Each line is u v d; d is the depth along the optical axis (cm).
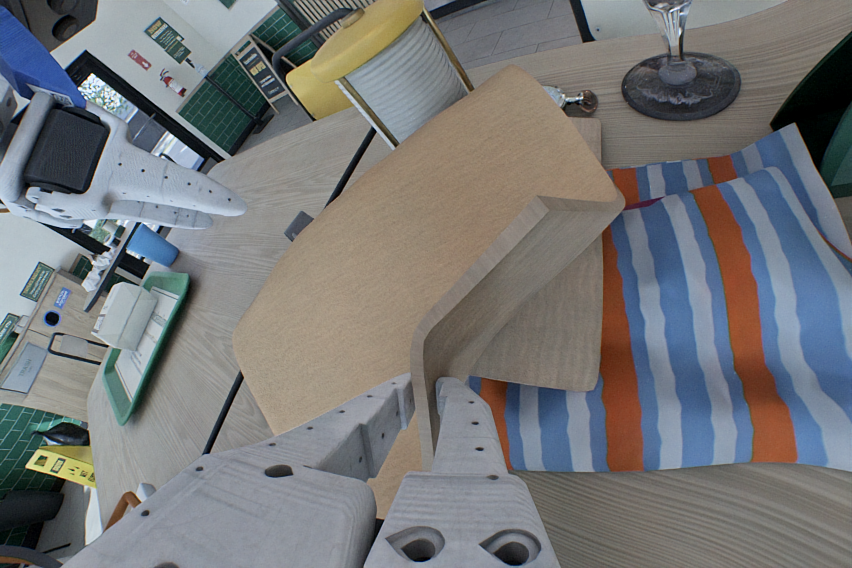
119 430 47.9
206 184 13.9
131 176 11.9
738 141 16.2
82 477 193.2
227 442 29.5
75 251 296.9
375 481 15.2
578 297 15.4
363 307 16.9
